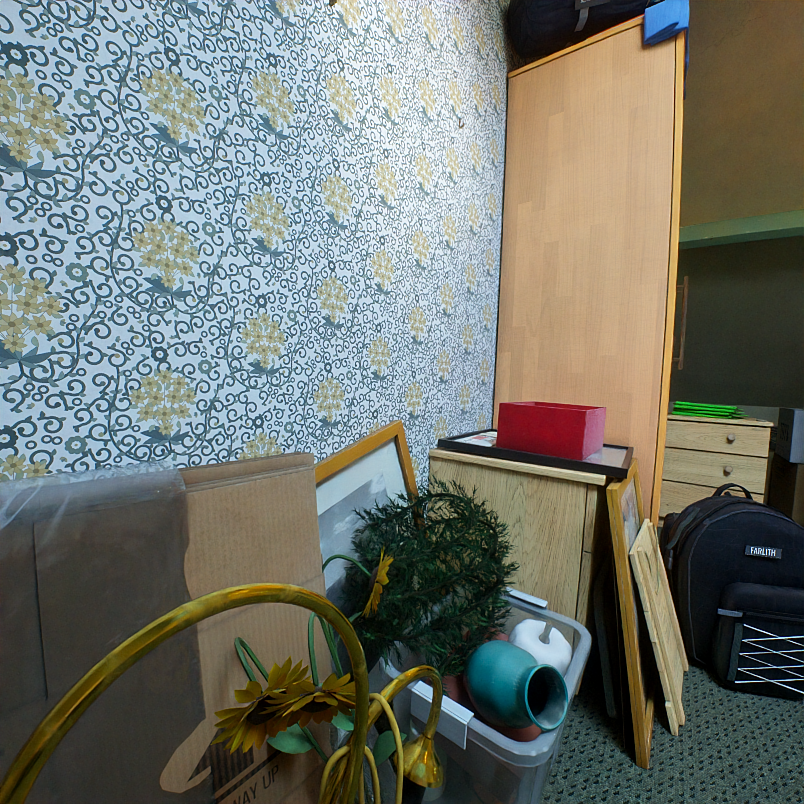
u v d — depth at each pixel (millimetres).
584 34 1149
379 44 710
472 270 1105
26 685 283
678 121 955
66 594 311
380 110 727
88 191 369
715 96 1598
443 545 692
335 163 642
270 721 358
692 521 931
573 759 665
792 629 778
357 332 717
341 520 683
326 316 650
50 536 307
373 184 725
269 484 481
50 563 305
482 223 1143
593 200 1086
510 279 1243
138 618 351
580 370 1119
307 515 523
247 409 538
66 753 296
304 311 610
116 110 381
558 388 1159
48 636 298
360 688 294
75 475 378
